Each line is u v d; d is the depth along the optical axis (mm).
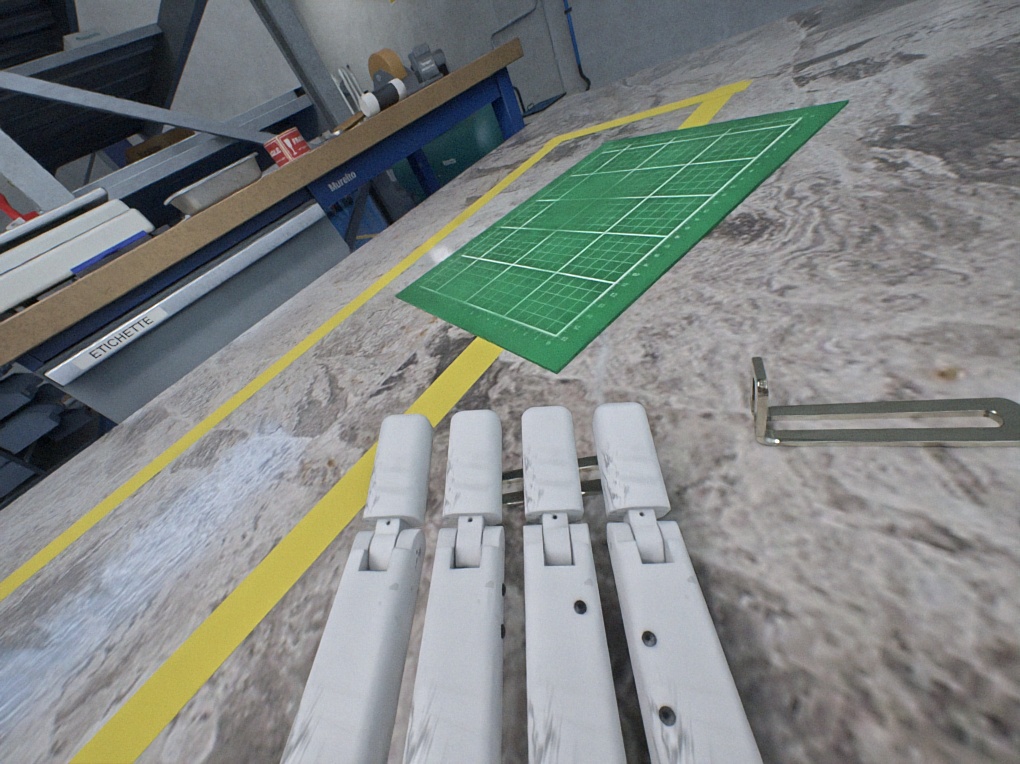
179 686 143
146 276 555
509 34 2730
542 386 182
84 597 209
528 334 213
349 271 480
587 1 2323
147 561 209
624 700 91
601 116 533
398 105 758
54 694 166
